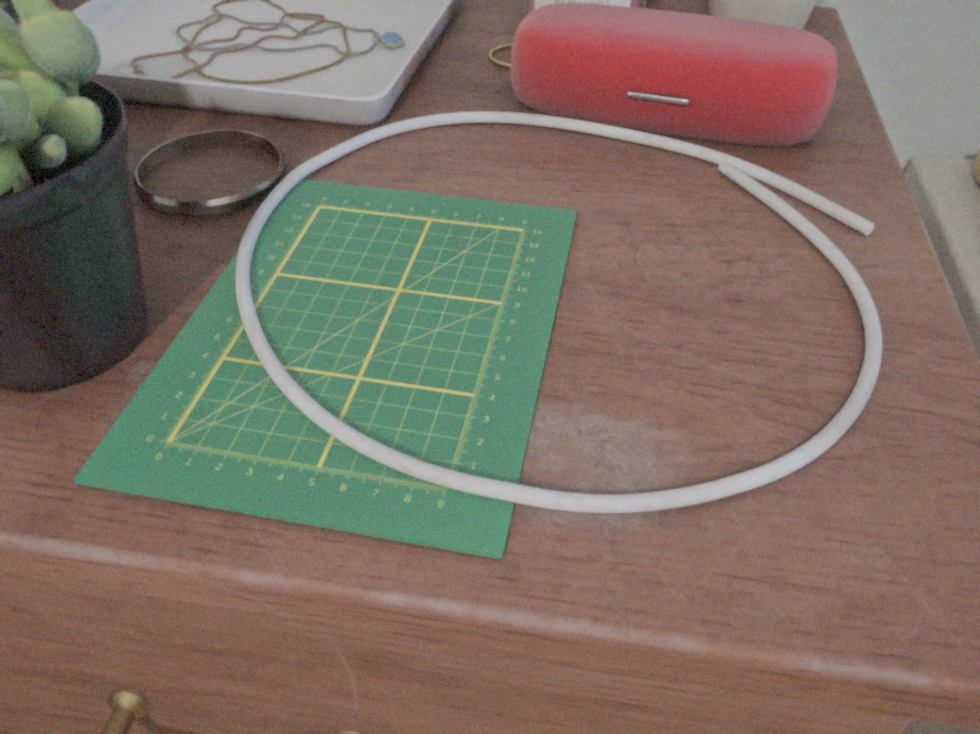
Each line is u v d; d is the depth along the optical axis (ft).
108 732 1.076
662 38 1.310
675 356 0.966
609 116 1.352
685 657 0.710
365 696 0.987
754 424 0.887
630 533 0.783
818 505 0.808
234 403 0.896
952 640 0.703
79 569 0.788
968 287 1.609
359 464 0.833
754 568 0.755
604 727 0.936
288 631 0.907
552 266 1.080
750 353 0.970
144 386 0.915
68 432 0.877
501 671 0.887
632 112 1.332
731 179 1.259
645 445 0.864
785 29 1.337
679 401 0.912
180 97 1.402
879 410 0.902
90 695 1.133
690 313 1.024
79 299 0.853
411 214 1.170
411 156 1.309
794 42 1.298
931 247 1.130
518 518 0.796
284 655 0.949
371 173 1.271
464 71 1.544
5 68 0.796
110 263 0.868
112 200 0.837
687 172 1.274
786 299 1.044
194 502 0.802
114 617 0.957
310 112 1.366
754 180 1.224
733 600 0.731
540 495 0.786
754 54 1.264
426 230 1.141
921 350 0.974
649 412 0.899
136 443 0.854
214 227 1.162
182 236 1.145
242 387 0.914
